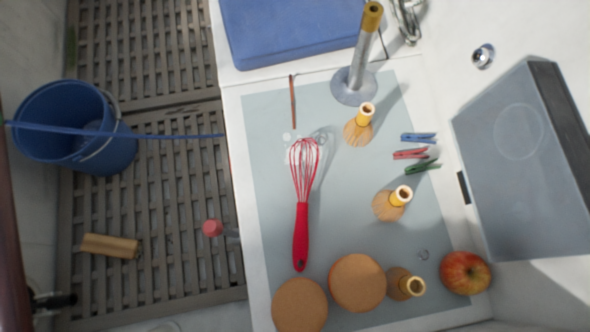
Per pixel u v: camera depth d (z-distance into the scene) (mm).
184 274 965
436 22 683
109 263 976
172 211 991
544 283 468
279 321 498
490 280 528
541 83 413
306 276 584
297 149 662
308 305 505
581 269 417
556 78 422
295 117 686
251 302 572
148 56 1171
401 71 723
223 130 1078
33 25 1055
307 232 586
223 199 1038
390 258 594
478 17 569
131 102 1112
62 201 1002
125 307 937
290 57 707
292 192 634
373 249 599
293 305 505
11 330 435
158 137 642
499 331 491
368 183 639
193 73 1164
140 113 1136
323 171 648
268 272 587
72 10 1238
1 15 931
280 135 673
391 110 691
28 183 915
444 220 617
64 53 1192
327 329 557
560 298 446
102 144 865
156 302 941
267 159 656
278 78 721
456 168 641
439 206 626
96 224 1013
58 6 1209
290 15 705
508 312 532
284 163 653
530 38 473
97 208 1029
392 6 751
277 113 689
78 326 891
